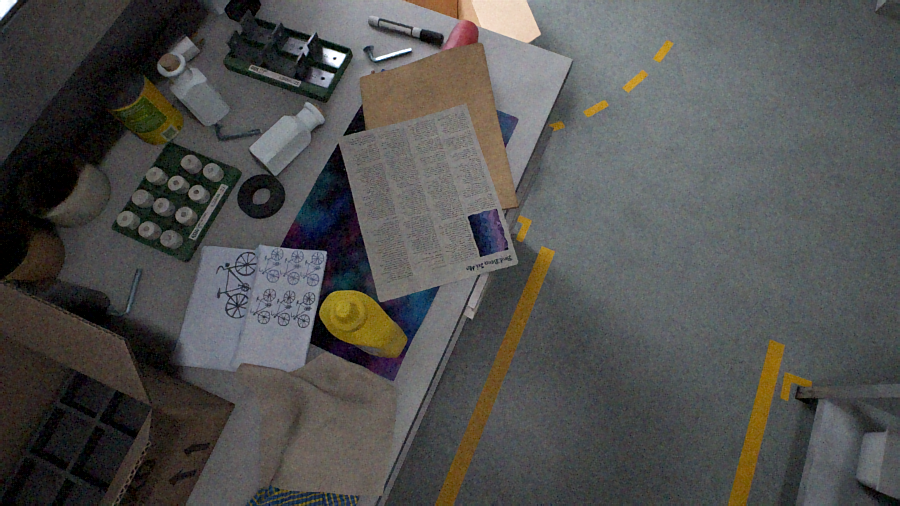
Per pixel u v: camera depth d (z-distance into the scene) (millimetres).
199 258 697
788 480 1321
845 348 1426
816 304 1467
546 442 1361
